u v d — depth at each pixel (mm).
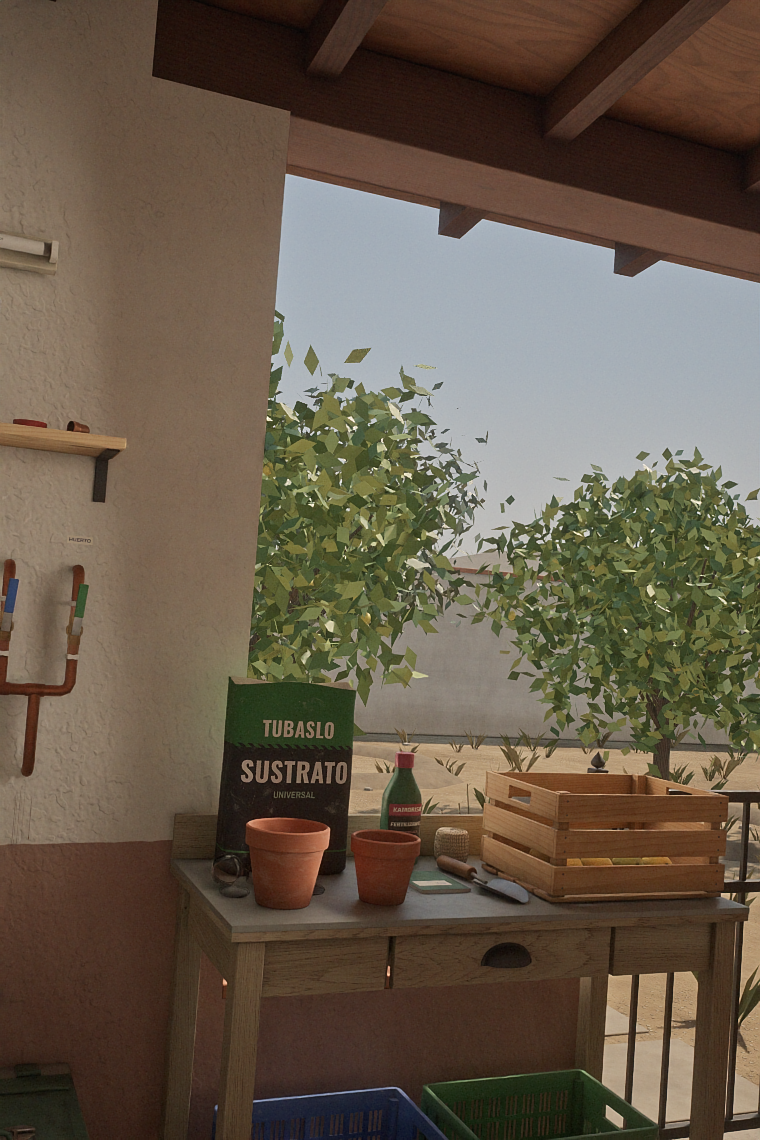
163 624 2270
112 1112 2218
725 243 2978
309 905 1949
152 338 2270
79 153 2220
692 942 2164
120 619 2237
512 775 2381
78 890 2199
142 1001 2243
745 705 8078
